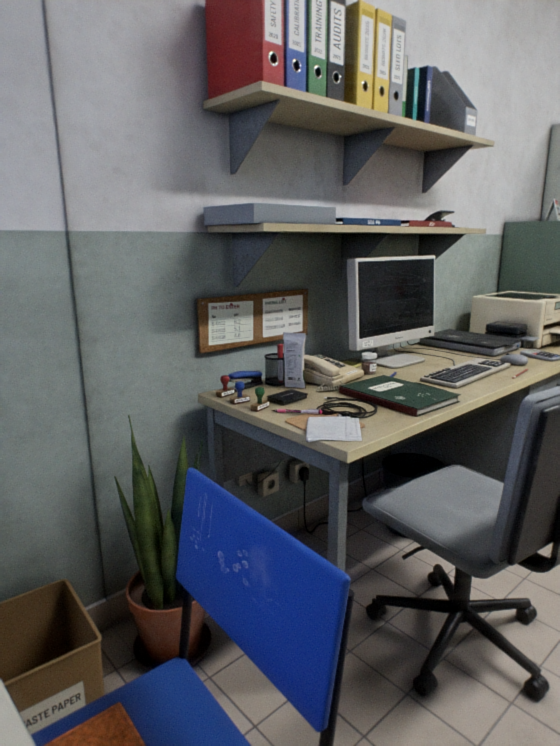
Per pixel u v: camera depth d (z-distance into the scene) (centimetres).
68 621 152.2
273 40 136.1
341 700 141.1
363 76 160.7
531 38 280.5
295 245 192.9
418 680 142.0
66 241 137.6
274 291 190.1
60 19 127.1
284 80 141.9
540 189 321.6
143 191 149.4
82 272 142.0
